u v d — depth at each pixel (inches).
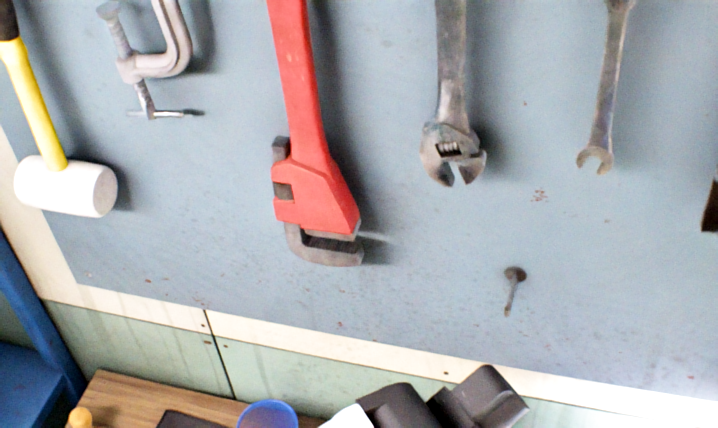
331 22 27.25
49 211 39.92
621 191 28.70
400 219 33.04
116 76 31.94
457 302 35.71
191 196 35.84
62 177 34.08
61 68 32.51
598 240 30.69
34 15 30.86
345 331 39.73
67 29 30.90
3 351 52.59
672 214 28.74
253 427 47.65
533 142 28.34
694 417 37.78
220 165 33.87
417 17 26.15
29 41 31.94
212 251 38.26
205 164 34.09
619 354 35.06
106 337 48.71
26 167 34.70
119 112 33.37
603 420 40.02
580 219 30.21
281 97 30.26
